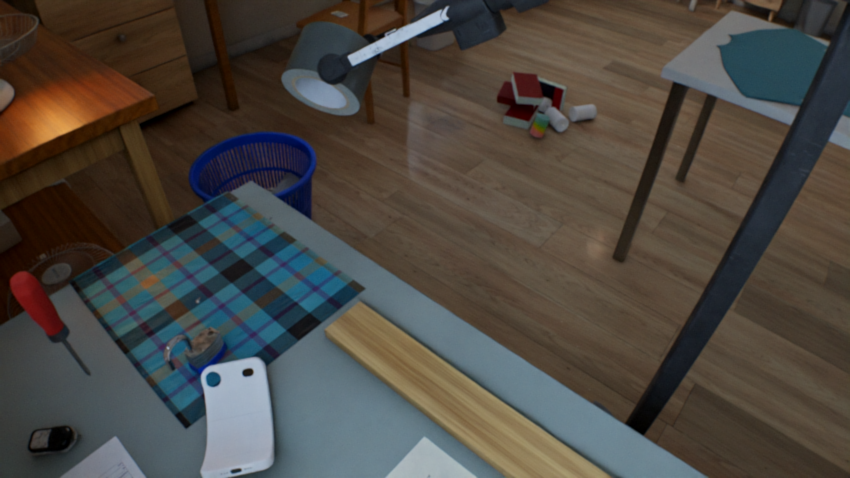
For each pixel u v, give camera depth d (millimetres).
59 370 663
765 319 1693
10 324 717
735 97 1290
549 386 666
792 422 1404
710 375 1530
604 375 1534
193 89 2619
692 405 1455
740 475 1293
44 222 1648
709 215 2106
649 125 2648
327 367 683
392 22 2445
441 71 3059
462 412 620
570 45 3424
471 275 1833
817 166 2423
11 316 1349
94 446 587
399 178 2252
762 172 2361
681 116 2737
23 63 1093
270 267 815
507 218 2065
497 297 1759
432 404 628
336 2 3629
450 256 1902
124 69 2286
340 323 717
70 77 1024
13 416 608
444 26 587
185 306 753
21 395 631
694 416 1428
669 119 1488
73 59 1096
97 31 2109
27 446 568
